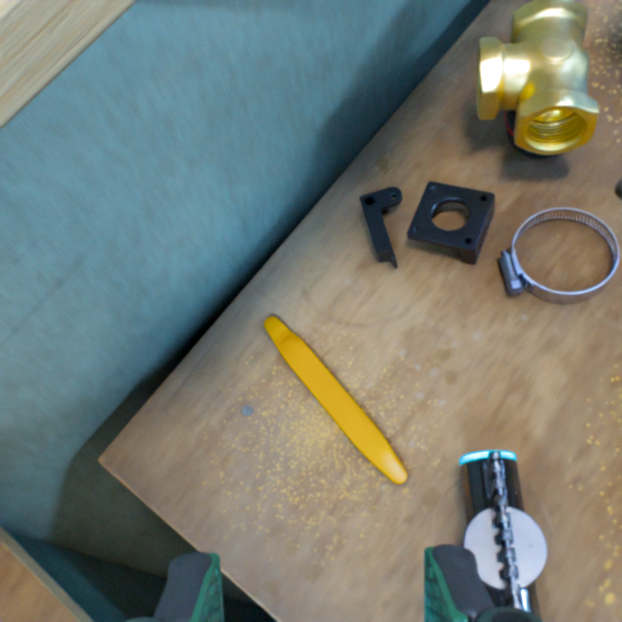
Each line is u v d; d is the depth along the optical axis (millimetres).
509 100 409
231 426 406
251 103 391
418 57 522
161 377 464
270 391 412
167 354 455
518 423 380
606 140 449
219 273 455
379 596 354
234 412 410
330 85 446
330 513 376
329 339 420
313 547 369
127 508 520
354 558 364
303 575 364
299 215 501
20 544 398
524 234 429
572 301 401
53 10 139
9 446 377
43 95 282
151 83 325
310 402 405
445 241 417
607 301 402
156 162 355
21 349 346
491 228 435
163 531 593
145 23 304
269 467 392
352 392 403
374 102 503
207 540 380
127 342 414
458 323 411
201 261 432
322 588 360
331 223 456
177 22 318
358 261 440
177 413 416
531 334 401
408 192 457
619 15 492
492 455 314
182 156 368
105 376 414
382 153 474
